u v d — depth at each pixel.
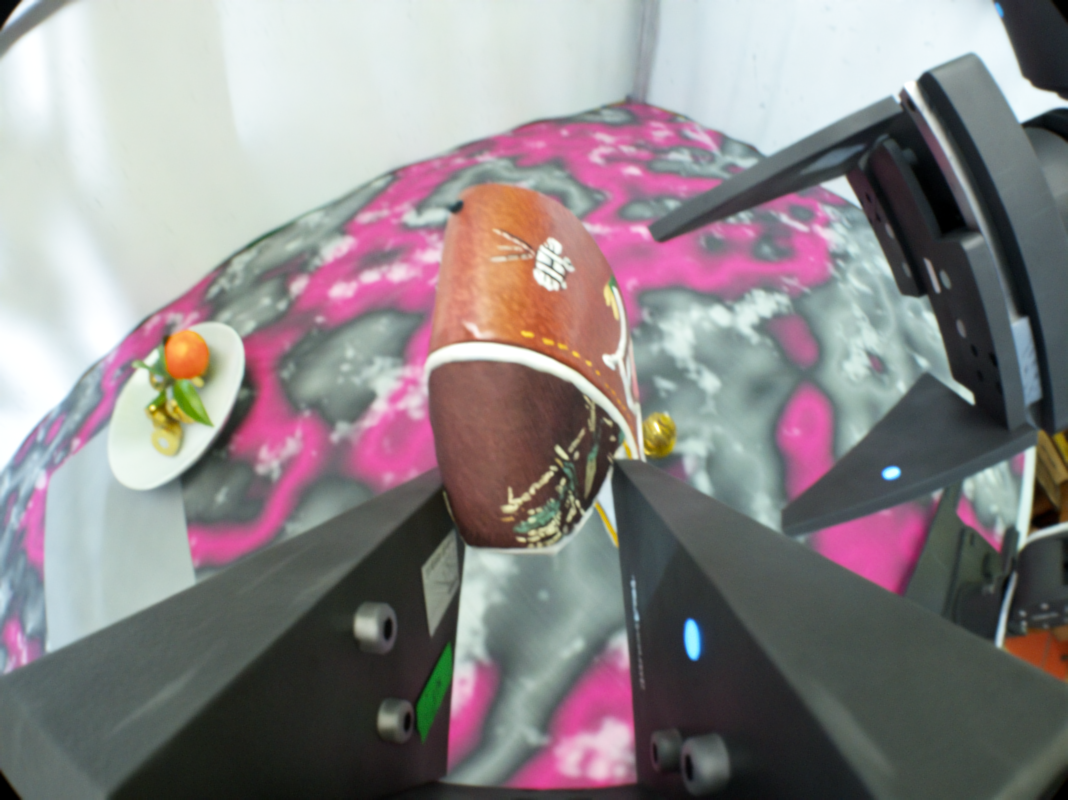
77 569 0.265
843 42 0.427
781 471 0.340
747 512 0.322
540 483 0.073
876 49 0.386
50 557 0.264
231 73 0.357
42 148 0.198
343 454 0.361
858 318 0.451
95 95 0.221
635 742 0.059
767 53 0.572
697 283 0.478
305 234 0.576
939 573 0.242
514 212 0.085
